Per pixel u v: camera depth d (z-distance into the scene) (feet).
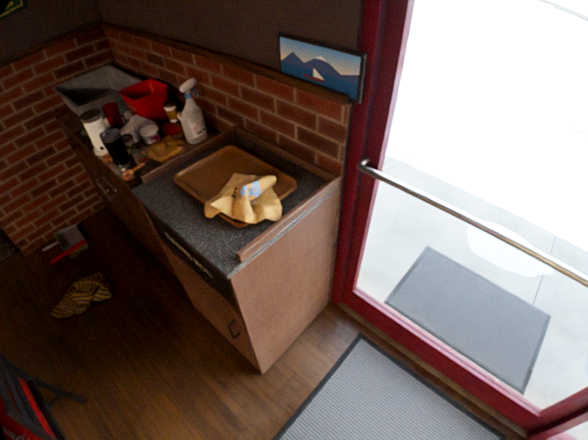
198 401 4.993
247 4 3.332
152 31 4.966
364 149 3.629
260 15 3.308
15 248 6.829
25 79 5.451
